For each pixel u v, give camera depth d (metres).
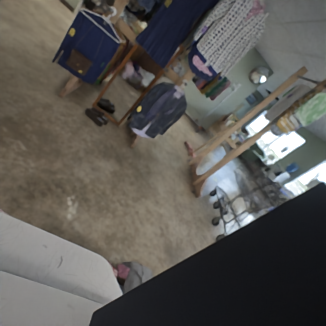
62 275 0.337
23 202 1.188
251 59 5.055
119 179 1.941
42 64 2.296
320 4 2.031
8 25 2.329
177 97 2.214
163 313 0.169
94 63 2.091
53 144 1.639
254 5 1.729
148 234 1.738
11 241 0.318
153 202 2.086
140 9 2.038
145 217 1.851
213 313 0.136
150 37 2.023
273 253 0.130
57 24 3.434
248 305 0.123
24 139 1.475
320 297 0.100
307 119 2.238
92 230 1.386
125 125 2.771
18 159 1.341
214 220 2.673
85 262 0.376
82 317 0.261
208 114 5.495
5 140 1.364
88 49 1.990
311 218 0.125
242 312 0.123
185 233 2.127
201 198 2.974
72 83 2.177
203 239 2.296
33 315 0.230
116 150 2.224
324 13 2.080
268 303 0.115
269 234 0.140
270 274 0.124
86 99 2.482
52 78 2.253
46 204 1.276
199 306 0.147
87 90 2.652
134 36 2.074
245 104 10.377
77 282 0.345
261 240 0.142
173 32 1.996
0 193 1.134
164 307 0.172
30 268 0.313
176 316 0.158
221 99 5.632
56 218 1.264
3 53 1.942
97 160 1.894
